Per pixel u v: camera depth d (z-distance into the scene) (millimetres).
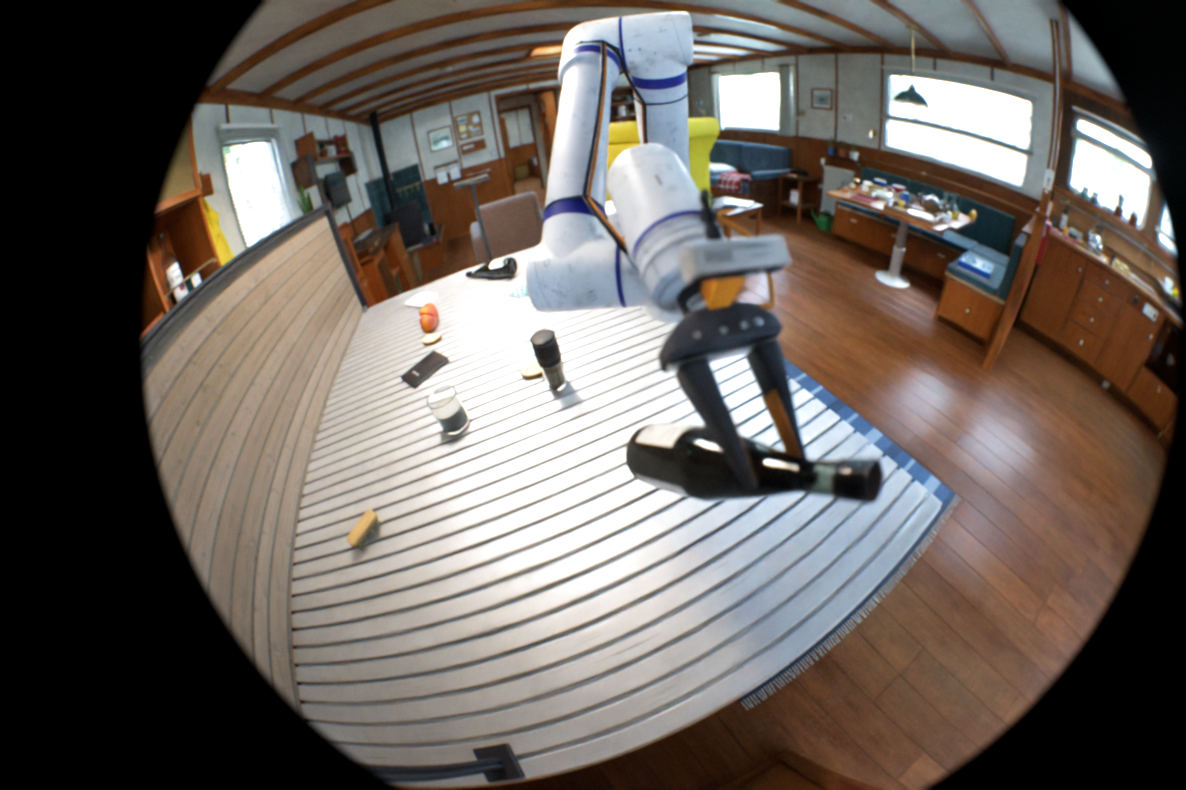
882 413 1609
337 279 1139
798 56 3360
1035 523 867
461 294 1379
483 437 735
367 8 718
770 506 564
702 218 334
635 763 534
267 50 482
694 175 2233
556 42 2553
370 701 226
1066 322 1550
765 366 311
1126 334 1009
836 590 427
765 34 2758
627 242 384
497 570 482
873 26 1869
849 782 206
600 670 354
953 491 1160
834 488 218
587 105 529
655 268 331
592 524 562
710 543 520
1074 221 1455
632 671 353
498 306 1249
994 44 1133
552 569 491
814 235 3741
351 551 461
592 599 449
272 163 1162
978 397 1564
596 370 910
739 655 362
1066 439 1126
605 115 555
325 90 1359
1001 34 992
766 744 555
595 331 1057
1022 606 613
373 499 574
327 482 592
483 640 376
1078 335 1458
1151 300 726
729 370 870
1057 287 1570
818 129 3688
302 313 806
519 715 281
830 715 592
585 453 693
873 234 3145
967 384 1663
